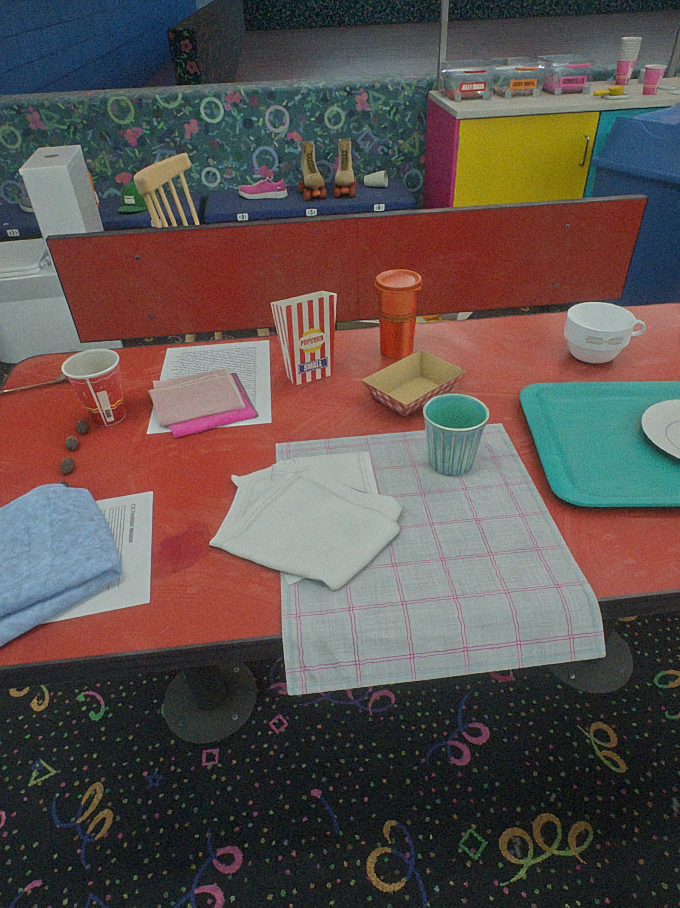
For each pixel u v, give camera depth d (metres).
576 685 1.426
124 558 0.804
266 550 0.791
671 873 1.133
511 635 0.710
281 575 0.772
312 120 3.087
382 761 1.310
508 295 1.677
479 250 1.587
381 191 3.111
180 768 1.313
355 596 0.739
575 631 0.715
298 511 0.845
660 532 0.810
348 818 1.225
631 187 2.405
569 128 2.688
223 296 1.588
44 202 2.327
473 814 1.223
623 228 1.593
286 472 0.915
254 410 1.053
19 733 1.386
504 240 1.578
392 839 1.193
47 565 0.760
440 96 2.883
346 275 1.590
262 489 0.880
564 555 0.782
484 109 2.593
